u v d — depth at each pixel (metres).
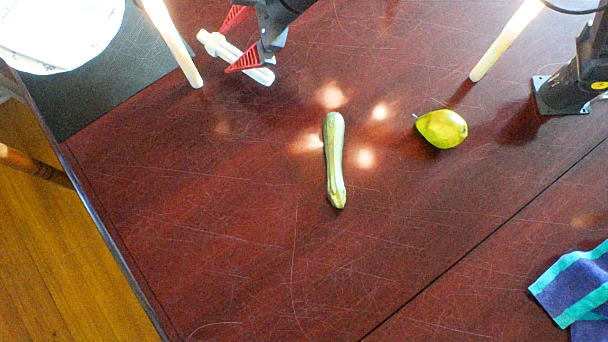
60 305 1.353
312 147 0.712
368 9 0.793
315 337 0.624
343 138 0.717
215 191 0.689
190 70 0.683
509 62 0.760
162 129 0.721
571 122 0.726
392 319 0.631
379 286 0.646
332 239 0.667
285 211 0.680
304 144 0.713
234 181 0.694
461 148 0.711
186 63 0.660
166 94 0.741
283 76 0.751
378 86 0.745
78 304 1.355
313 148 0.711
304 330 0.627
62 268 1.388
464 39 0.774
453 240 0.666
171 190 0.690
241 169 0.700
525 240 0.666
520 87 0.746
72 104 0.733
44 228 1.427
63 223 1.433
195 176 0.697
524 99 0.739
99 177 0.696
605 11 0.497
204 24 0.783
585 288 0.606
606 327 0.619
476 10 0.793
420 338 0.623
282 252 0.661
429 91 0.743
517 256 0.659
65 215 1.441
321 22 0.784
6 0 0.773
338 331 0.626
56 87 0.742
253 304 0.638
